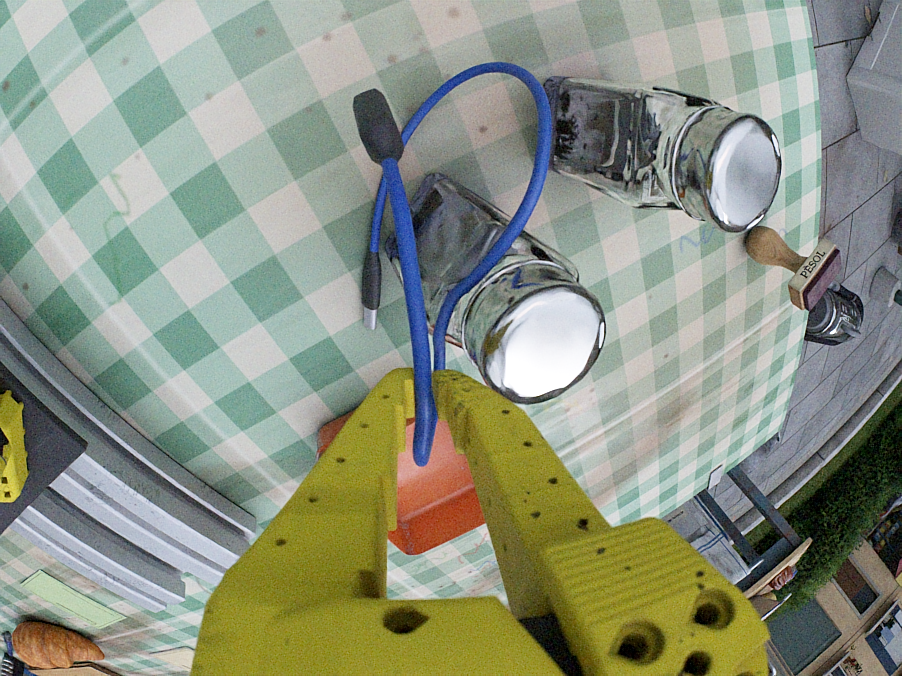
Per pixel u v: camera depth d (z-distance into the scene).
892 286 1.644
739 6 0.167
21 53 0.096
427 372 0.098
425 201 0.171
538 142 0.112
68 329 0.165
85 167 0.135
